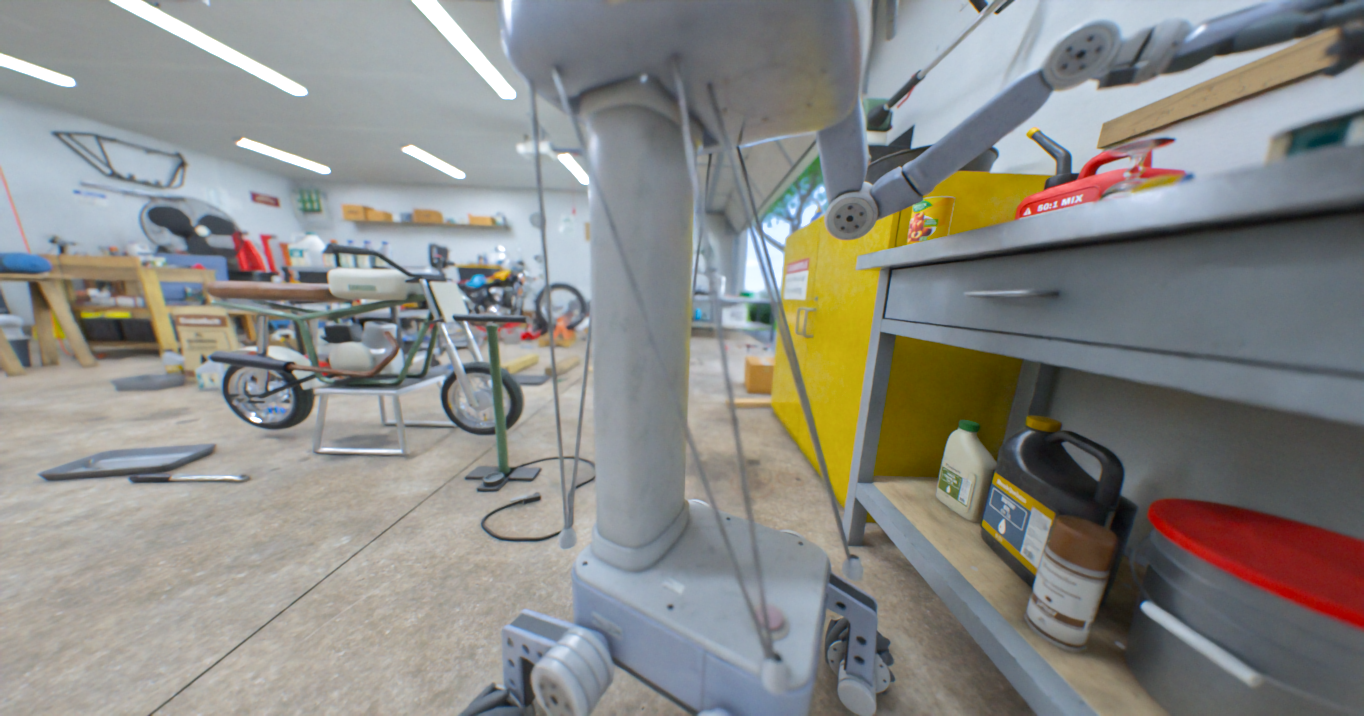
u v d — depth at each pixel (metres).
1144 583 0.491
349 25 2.715
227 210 5.887
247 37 2.888
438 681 0.640
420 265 7.209
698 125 0.456
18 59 3.287
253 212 6.240
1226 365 0.319
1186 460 0.688
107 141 4.623
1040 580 0.546
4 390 2.128
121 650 0.675
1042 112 0.994
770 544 0.562
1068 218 0.411
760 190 4.344
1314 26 0.346
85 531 0.984
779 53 0.318
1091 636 0.546
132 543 0.945
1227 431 0.637
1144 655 0.474
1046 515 0.607
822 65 0.338
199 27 2.791
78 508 1.079
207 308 2.364
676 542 0.559
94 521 1.025
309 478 1.286
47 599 0.775
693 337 5.909
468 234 7.087
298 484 1.246
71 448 1.449
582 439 1.703
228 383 1.550
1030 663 0.502
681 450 0.552
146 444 1.505
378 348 1.508
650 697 0.626
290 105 3.982
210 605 0.774
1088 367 0.428
